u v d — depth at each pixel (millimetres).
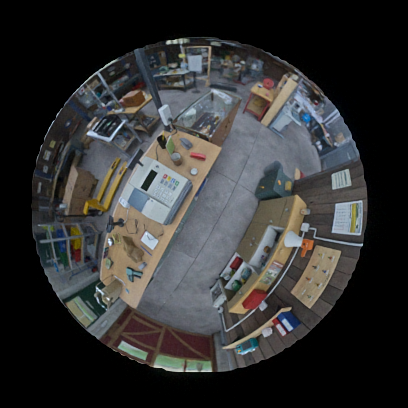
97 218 1654
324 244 373
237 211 1646
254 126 1771
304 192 863
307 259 493
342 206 249
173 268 1586
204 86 1919
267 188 1288
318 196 612
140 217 732
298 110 1847
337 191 332
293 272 565
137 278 695
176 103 1840
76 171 1069
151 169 554
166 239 720
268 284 712
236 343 269
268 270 725
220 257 1596
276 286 641
